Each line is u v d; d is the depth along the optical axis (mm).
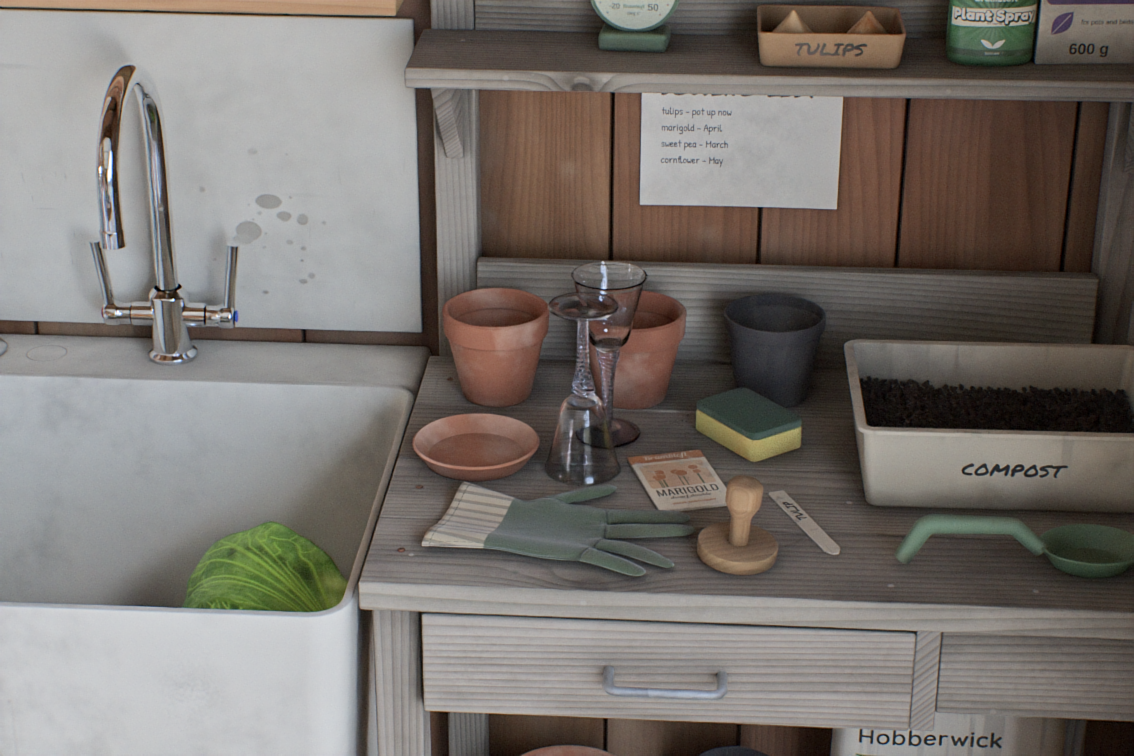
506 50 2172
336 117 2347
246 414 2374
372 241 2404
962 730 2376
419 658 1979
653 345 2204
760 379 2237
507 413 2244
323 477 2395
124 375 2379
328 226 2400
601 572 1944
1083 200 2331
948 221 2352
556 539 1984
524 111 2335
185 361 2405
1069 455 2014
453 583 1926
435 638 1947
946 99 2296
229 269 2370
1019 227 2349
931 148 2319
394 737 2016
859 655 1922
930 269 2311
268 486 2404
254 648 1934
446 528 1992
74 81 2352
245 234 2411
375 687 1996
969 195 2338
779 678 1938
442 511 2049
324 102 2341
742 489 1922
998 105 2294
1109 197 2269
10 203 2417
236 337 2472
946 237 2359
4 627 1942
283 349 2442
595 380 2261
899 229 2365
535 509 2034
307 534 2422
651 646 1934
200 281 2439
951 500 2046
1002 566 1955
